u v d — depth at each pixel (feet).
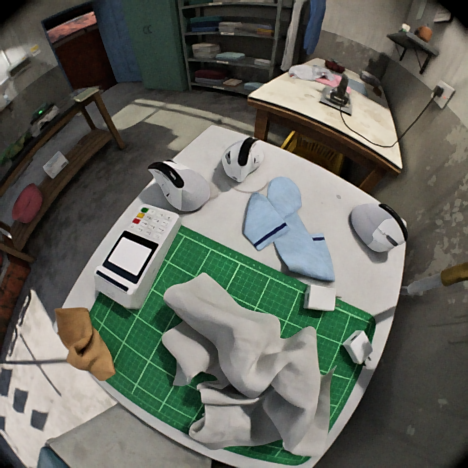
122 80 8.181
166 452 1.109
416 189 1.274
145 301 0.848
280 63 4.980
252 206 1.003
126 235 0.859
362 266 0.928
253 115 5.859
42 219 4.285
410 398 0.467
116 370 0.704
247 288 0.880
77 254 3.851
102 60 8.324
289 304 0.849
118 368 0.710
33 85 3.660
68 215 4.301
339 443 0.639
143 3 2.600
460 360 0.312
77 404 2.409
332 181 1.155
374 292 0.869
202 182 1.007
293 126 2.123
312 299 0.791
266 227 0.977
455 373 0.299
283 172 1.169
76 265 3.742
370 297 0.859
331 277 0.856
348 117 1.853
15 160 2.121
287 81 2.219
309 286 0.834
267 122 2.281
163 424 0.616
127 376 0.698
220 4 2.668
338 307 0.836
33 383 2.342
